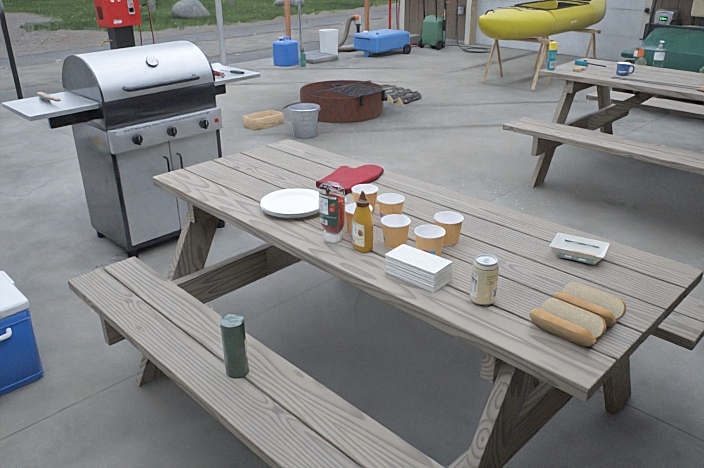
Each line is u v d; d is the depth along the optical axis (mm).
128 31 7396
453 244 1869
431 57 9164
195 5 14023
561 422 2227
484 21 6476
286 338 2725
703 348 2613
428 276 1613
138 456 2103
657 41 5987
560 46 9281
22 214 4014
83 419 2269
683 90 3740
